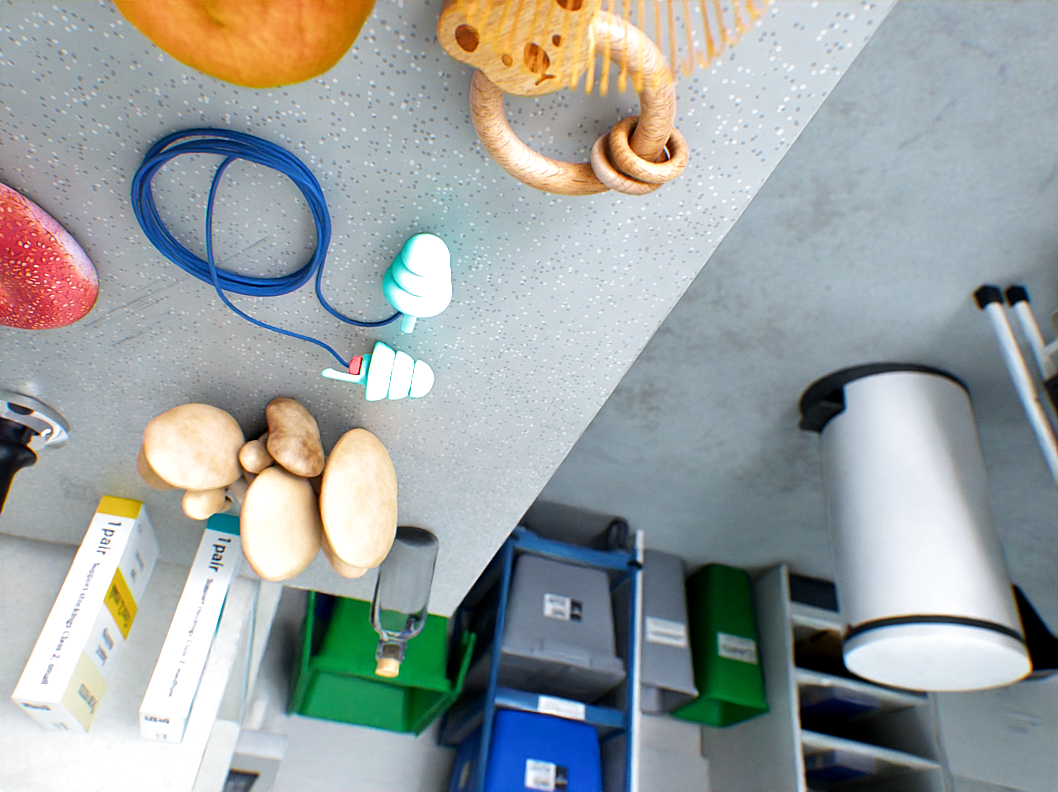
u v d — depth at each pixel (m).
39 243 0.379
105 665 0.647
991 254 1.593
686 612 2.712
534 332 0.423
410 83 0.311
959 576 1.619
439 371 0.460
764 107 0.304
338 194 0.360
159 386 0.505
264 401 0.506
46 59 0.323
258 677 2.730
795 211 1.552
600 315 0.406
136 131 0.346
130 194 0.375
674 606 2.704
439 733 2.748
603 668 2.375
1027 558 2.557
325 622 2.889
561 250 0.373
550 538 2.831
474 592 2.813
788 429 2.136
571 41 0.269
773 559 2.768
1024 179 1.452
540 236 0.367
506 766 2.232
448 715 2.847
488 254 0.380
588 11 0.261
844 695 2.661
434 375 0.464
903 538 1.680
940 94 1.337
